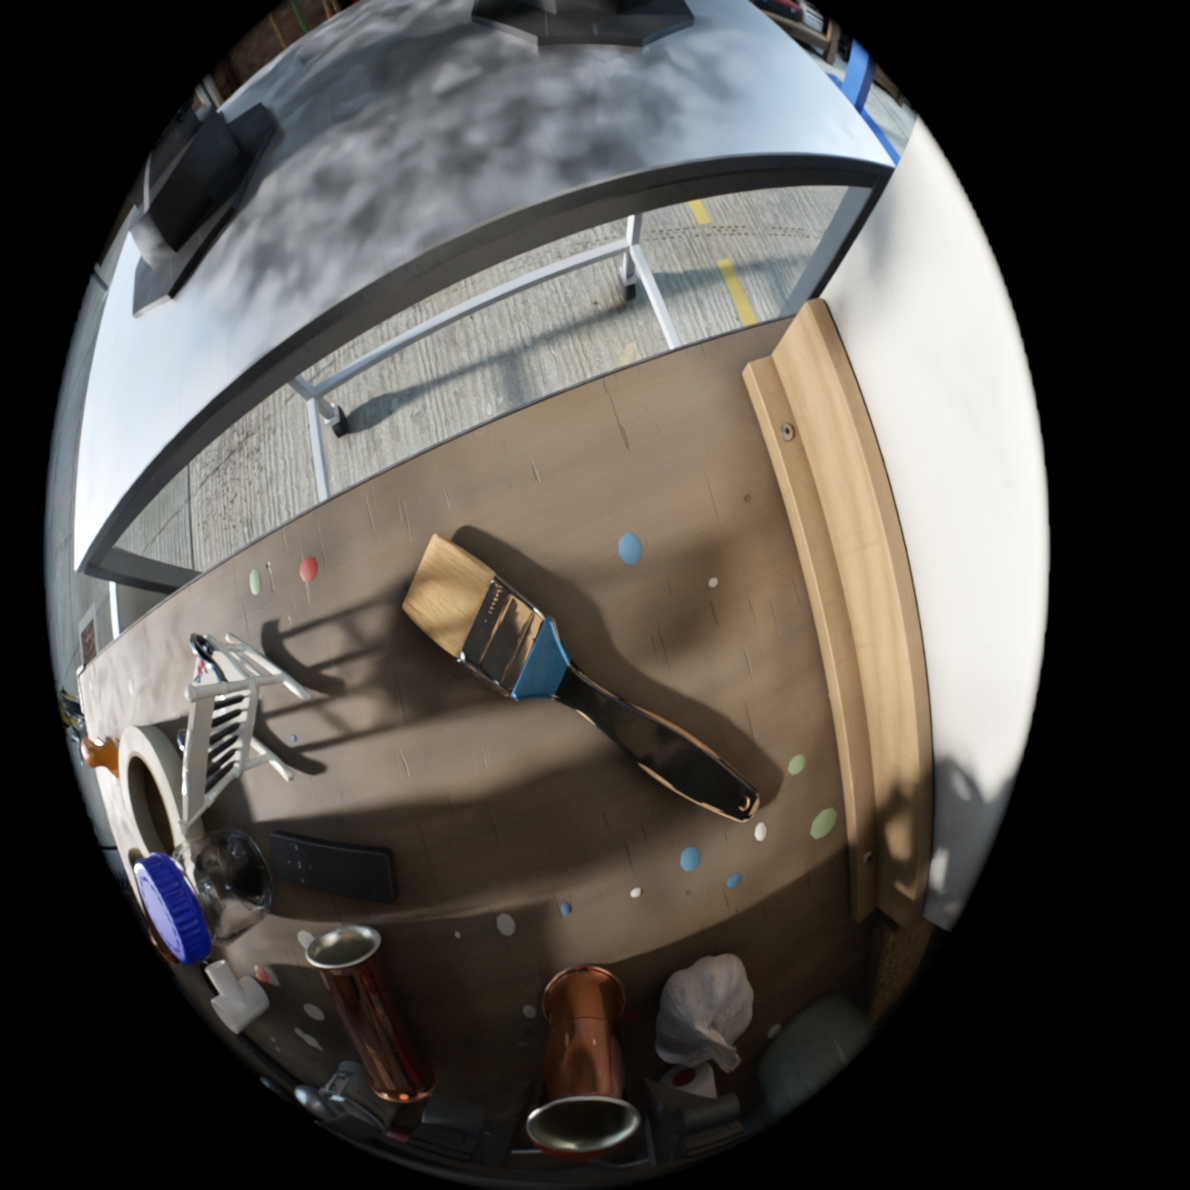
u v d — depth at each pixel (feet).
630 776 0.701
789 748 0.685
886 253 0.396
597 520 0.751
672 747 0.673
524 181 0.785
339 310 0.804
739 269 3.936
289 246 0.815
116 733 0.770
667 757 0.672
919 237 0.317
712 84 0.806
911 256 0.348
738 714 0.700
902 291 0.392
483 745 0.721
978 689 0.362
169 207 0.697
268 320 0.793
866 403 0.550
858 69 2.957
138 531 4.112
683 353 0.775
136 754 0.675
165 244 0.781
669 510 0.745
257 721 0.749
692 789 0.663
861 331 0.511
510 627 0.710
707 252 3.976
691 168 0.793
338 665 0.751
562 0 0.789
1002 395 0.247
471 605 0.720
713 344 0.774
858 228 1.086
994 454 0.290
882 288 0.432
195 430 0.828
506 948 0.675
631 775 0.701
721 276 3.936
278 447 4.029
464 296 4.063
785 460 0.703
